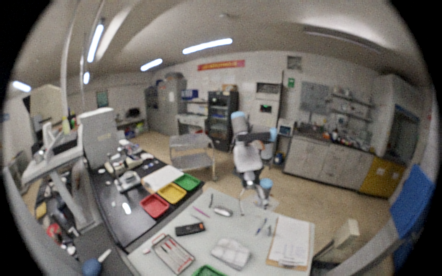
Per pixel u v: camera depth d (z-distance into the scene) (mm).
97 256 164
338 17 516
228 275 366
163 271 350
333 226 1083
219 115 3254
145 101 4638
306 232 523
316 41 1262
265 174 2383
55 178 167
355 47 843
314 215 1351
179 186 907
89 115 826
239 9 947
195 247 499
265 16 1017
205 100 3406
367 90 1330
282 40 1612
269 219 660
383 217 716
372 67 1008
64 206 408
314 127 2187
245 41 1925
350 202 1359
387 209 779
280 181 2159
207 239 549
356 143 1582
